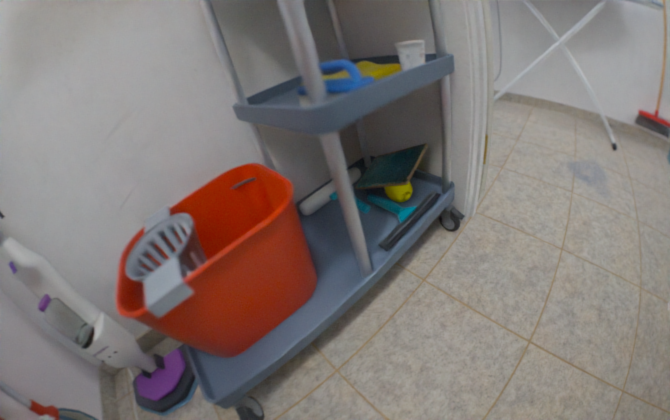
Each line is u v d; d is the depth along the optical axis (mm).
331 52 702
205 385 356
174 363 493
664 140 496
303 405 418
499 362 376
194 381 480
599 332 292
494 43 1269
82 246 395
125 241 481
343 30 662
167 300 255
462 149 593
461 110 530
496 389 332
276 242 367
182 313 291
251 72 571
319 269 567
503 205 731
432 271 627
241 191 563
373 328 544
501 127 1162
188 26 420
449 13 398
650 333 178
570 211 598
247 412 363
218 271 312
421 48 401
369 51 646
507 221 673
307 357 518
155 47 391
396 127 754
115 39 318
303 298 482
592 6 557
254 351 424
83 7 224
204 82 503
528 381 311
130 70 374
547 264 505
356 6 568
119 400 407
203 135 551
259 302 395
